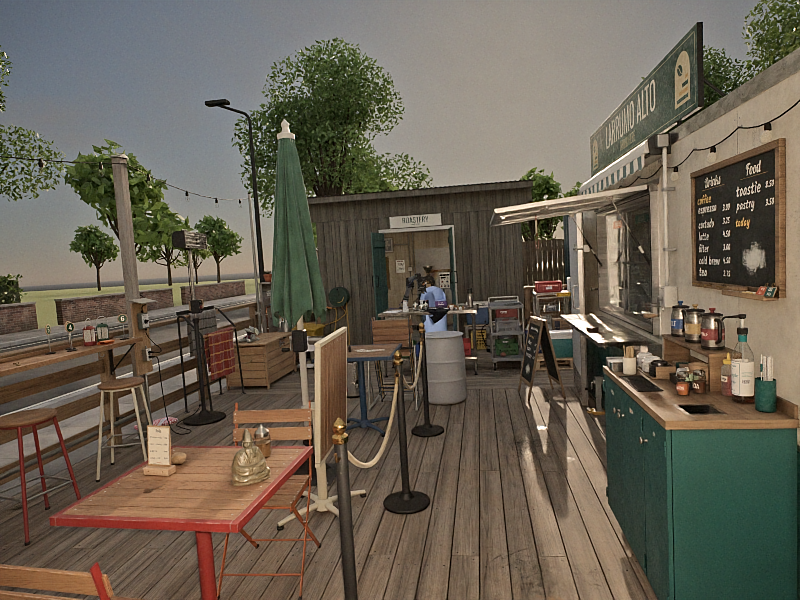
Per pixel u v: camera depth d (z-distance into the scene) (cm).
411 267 1229.0
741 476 193.0
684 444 195.0
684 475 195.9
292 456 225.8
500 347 735.1
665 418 197.3
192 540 306.7
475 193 895.6
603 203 403.4
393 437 465.2
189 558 287.5
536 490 344.8
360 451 435.6
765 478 191.9
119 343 445.7
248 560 282.1
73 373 440.9
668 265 302.3
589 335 364.9
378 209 921.6
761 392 197.3
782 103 190.7
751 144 213.3
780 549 193.3
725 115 234.0
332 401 319.6
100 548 303.8
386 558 276.1
